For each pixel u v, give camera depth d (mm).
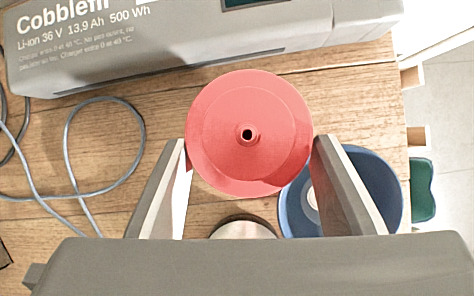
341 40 237
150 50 210
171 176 94
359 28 210
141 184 280
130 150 279
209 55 224
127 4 208
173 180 96
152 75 256
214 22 205
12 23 216
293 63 263
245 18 203
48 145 285
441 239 53
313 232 253
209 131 101
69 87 243
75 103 280
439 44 696
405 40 663
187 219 279
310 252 53
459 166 1114
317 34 211
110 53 212
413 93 1111
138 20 209
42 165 287
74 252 56
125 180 281
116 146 279
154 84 273
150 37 209
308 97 264
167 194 89
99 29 211
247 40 208
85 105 279
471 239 1127
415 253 51
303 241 55
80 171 284
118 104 277
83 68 215
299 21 201
